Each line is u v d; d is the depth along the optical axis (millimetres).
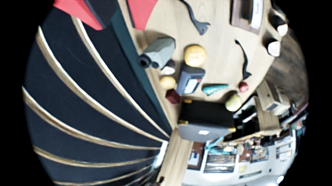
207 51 223
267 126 646
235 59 200
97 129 142
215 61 239
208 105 411
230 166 2165
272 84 669
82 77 104
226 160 2387
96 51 119
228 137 1944
